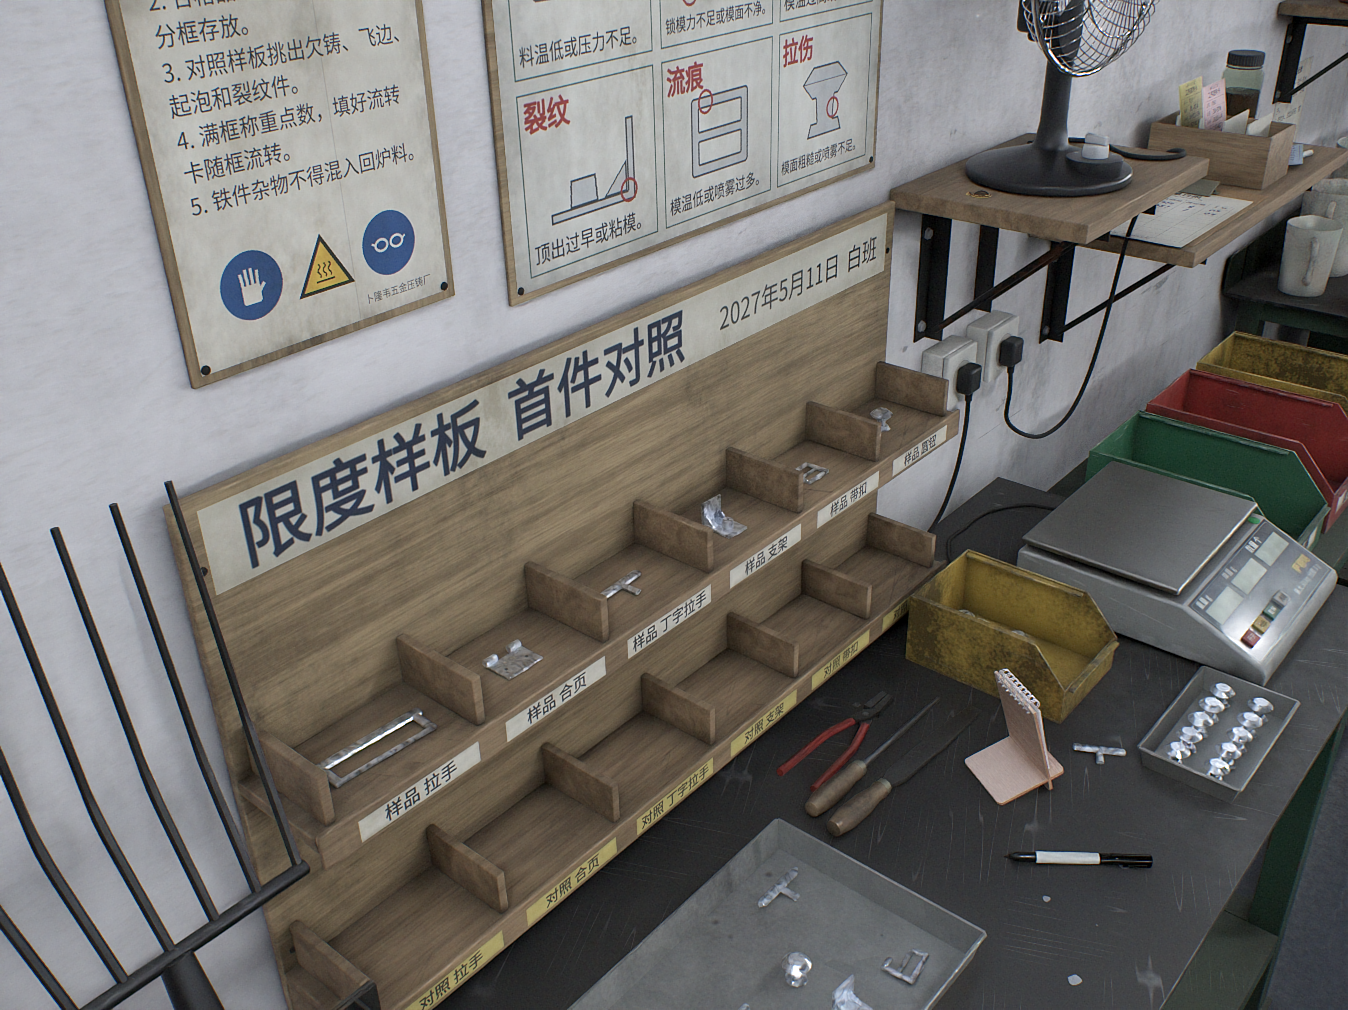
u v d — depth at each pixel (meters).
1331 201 2.806
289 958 1.172
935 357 1.823
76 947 1.025
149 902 0.869
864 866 1.321
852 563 1.772
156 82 0.859
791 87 1.401
